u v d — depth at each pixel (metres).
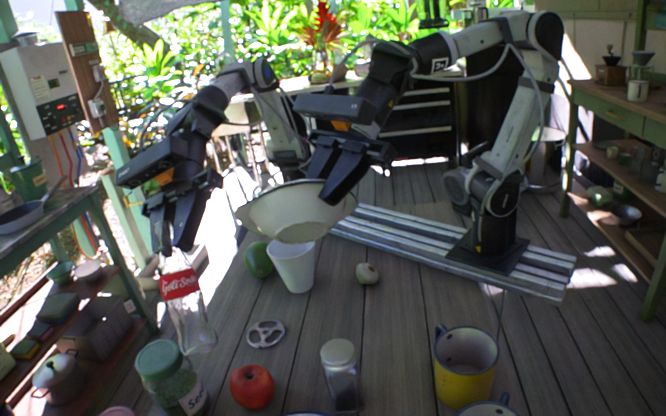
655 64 1.726
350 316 0.671
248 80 0.708
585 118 2.622
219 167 3.436
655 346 1.262
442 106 2.941
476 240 0.686
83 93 1.976
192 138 0.534
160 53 5.797
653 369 1.178
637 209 1.743
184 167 0.505
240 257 0.910
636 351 1.268
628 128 1.423
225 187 3.530
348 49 5.255
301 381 0.553
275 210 0.505
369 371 0.552
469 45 0.522
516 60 2.659
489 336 0.472
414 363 0.552
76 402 1.308
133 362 1.678
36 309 1.386
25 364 1.087
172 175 0.496
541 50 0.522
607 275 1.696
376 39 0.464
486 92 2.801
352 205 0.584
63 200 1.386
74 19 1.879
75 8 1.914
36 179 1.380
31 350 1.120
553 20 0.497
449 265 0.730
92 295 1.440
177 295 0.439
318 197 0.508
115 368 1.498
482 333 0.483
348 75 3.223
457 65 3.025
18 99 1.498
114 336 1.598
